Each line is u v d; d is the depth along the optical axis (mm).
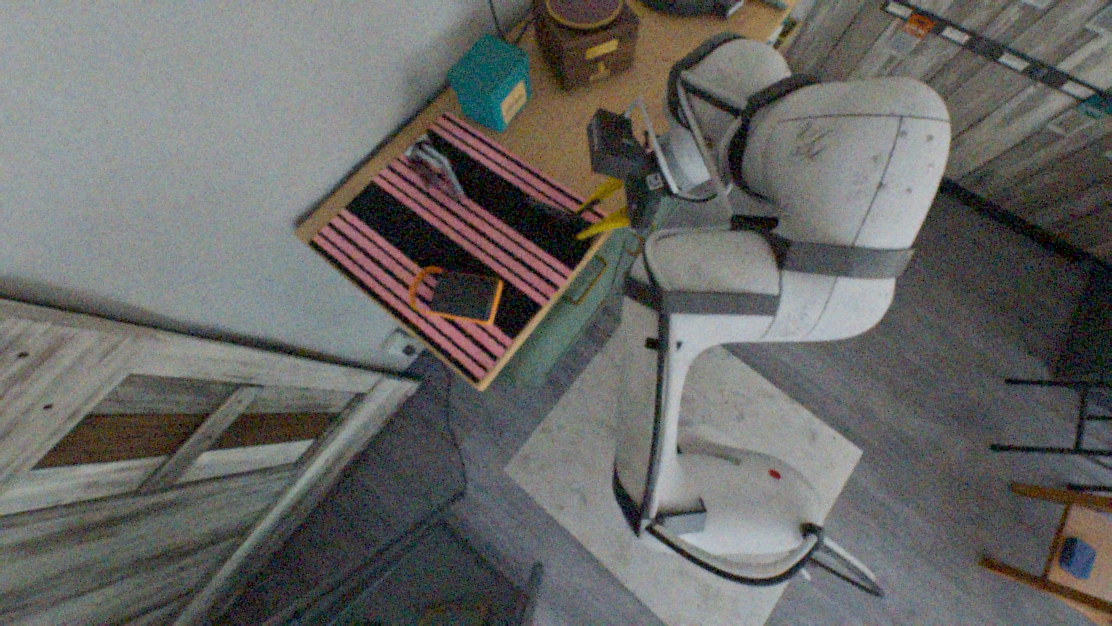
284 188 558
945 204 1537
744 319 213
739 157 262
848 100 177
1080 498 1039
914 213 181
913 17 1145
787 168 208
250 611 1164
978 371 1331
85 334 403
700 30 701
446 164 520
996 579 1140
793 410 556
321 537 1223
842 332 222
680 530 260
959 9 1077
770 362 1360
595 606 1148
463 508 1240
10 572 508
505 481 1262
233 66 423
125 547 657
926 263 1461
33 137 334
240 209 524
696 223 1537
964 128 1296
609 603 1150
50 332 376
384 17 528
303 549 1214
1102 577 1001
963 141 1329
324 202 629
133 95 371
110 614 730
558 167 616
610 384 574
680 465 291
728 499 271
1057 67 1044
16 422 396
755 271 206
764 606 484
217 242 525
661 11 719
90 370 427
